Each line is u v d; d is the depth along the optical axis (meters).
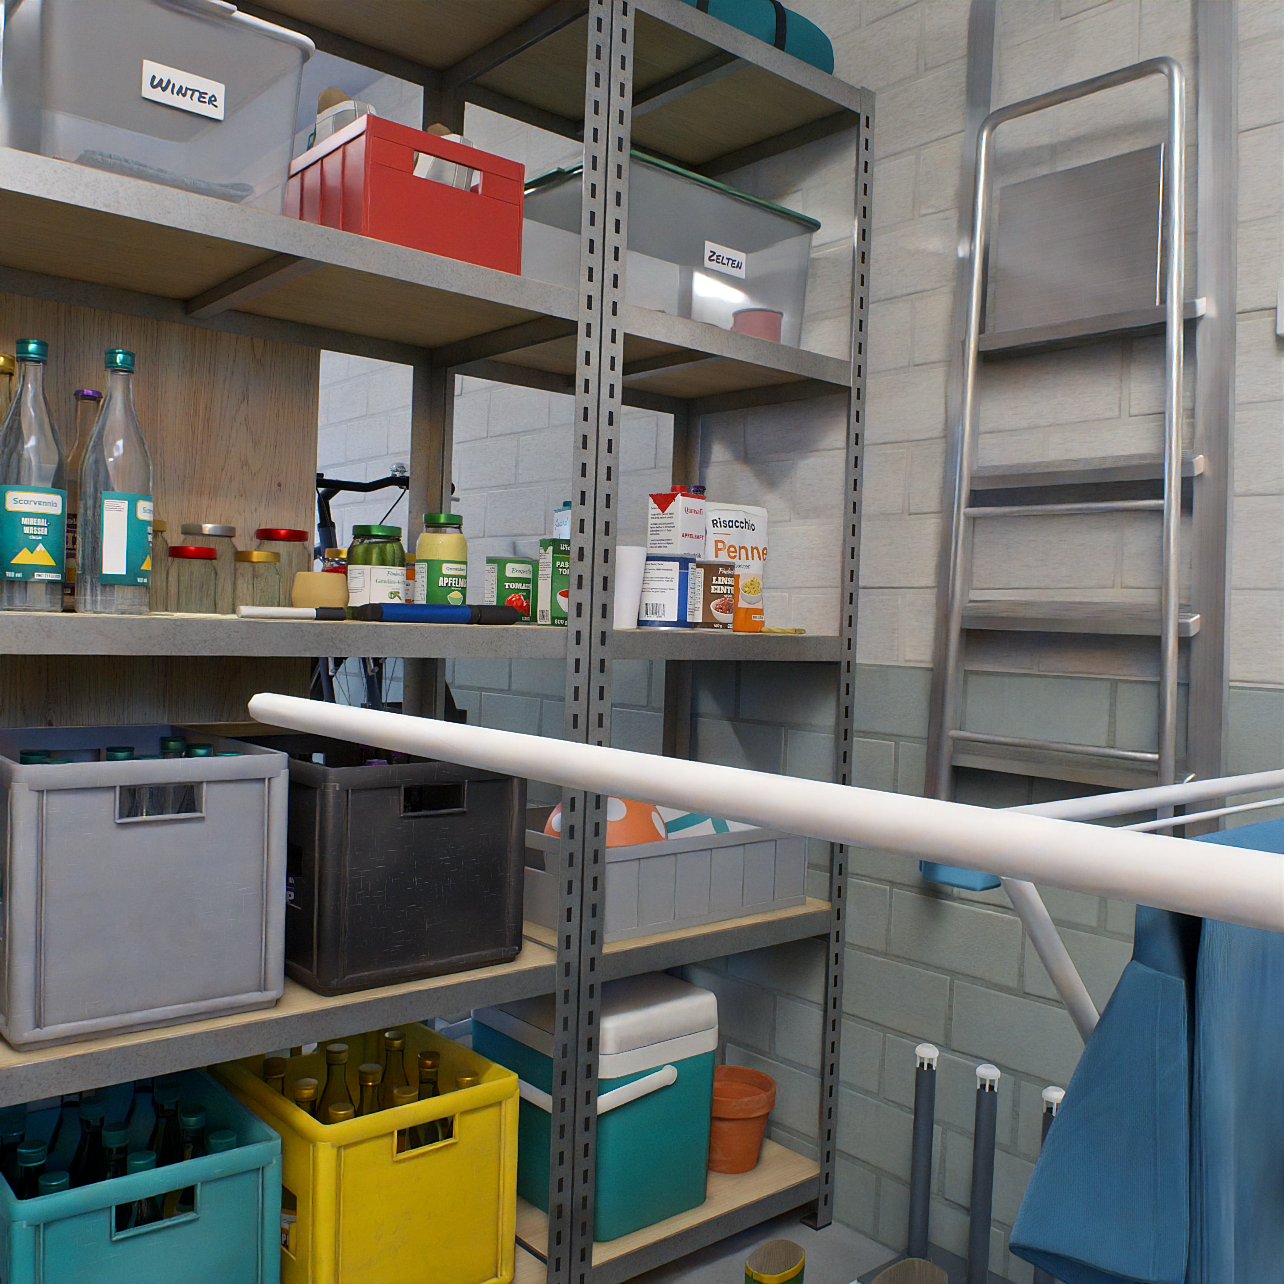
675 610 1.783
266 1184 1.392
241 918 1.370
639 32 1.799
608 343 1.651
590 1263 1.695
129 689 1.709
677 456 2.332
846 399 2.061
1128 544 1.672
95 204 1.212
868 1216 2.003
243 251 1.456
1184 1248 0.625
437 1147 1.543
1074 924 1.729
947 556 1.838
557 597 1.823
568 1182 1.663
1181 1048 0.630
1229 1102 0.663
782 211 1.940
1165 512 1.535
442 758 0.304
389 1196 1.506
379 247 1.422
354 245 1.401
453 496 2.734
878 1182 1.989
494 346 1.829
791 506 2.157
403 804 1.496
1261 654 1.532
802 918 1.965
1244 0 1.551
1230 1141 0.663
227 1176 1.366
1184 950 0.712
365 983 1.470
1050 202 1.684
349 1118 1.502
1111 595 1.693
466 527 2.971
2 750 1.549
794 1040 2.134
